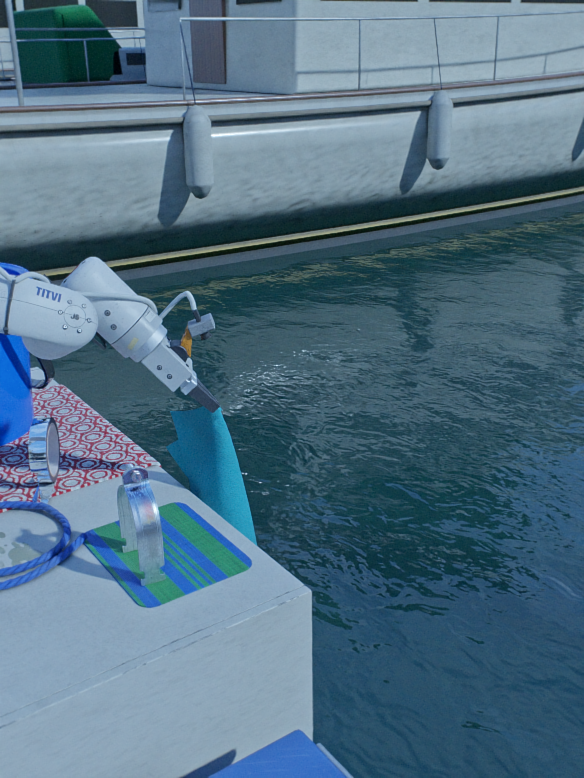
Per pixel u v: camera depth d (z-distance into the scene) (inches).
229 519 49.86
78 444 56.55
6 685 35.59
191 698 38.90
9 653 37.46
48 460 52.67
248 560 43.75
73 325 41.68
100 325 45.34
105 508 49.02
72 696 34.98
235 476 49.65
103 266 45.17
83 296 42.59
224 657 39.32
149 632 38.64
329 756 38.17
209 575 42.57
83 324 41.97
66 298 41.72
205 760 40.68
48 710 34.49
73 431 58.46
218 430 49.03
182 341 46.90
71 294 42.01
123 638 38.28
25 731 34.15
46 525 47.40
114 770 37.53
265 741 42.78
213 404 48.39
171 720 38.60
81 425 59.34
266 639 40.57
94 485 51.60
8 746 33.89
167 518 47.75
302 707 43.64
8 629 39.01
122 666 36.55
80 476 52.35
